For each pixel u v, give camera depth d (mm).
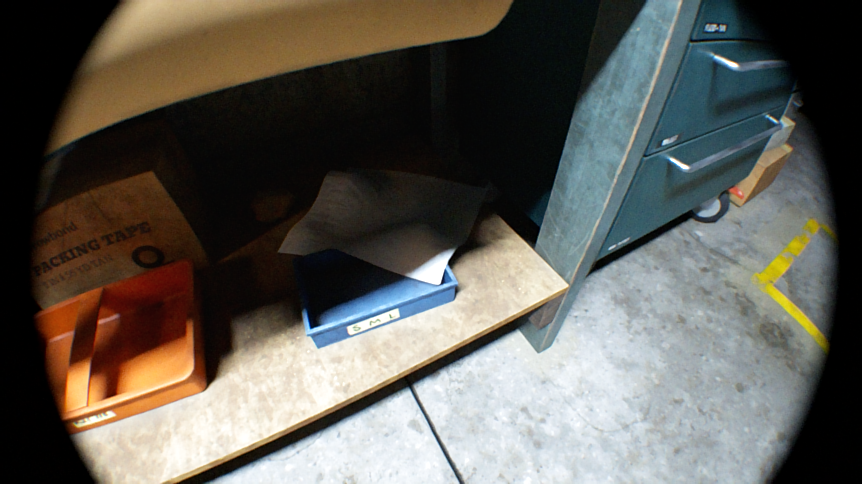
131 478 354
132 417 406
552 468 579
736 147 576
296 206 686
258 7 125
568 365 707
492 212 669
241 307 526
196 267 568
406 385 683
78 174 440
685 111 474
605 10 327
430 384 685
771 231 974
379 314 478
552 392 670
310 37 149
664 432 609
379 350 478
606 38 340
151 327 494
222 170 717
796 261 889
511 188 780
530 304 527
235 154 714
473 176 1114
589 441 607
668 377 682
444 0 161
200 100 609
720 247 928
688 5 266
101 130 544
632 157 387
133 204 452
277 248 609
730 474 545
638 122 348
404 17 161
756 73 515
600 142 401
